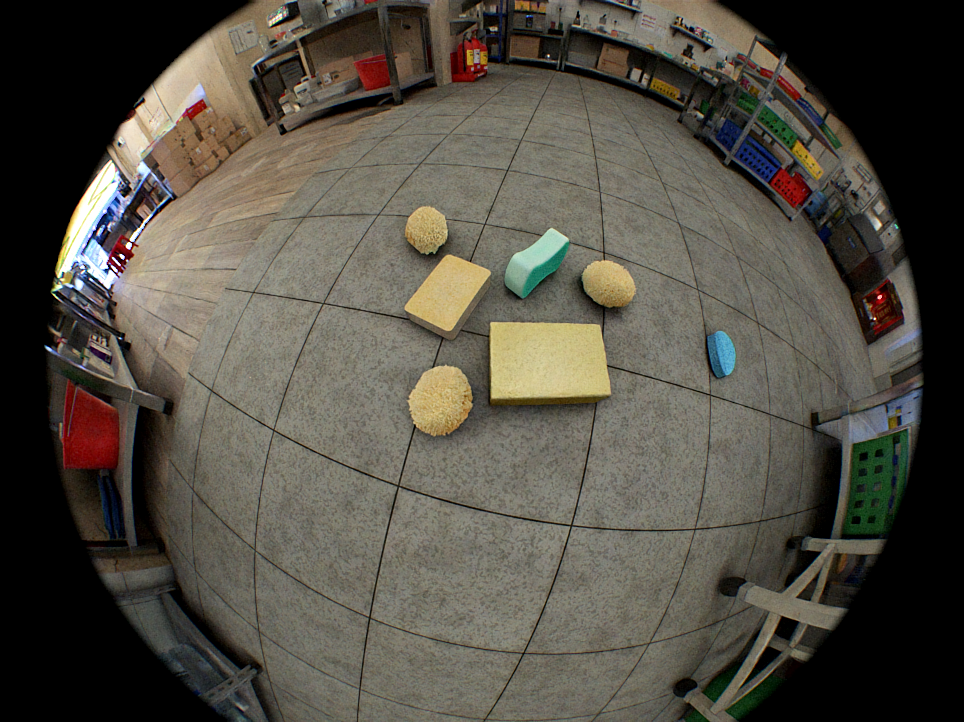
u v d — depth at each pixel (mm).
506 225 551
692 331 471
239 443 384
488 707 204
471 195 591
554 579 326
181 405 400
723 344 435
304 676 189
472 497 374
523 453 396
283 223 592
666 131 1015
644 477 378
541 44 1451
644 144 825
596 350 381
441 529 356
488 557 342
